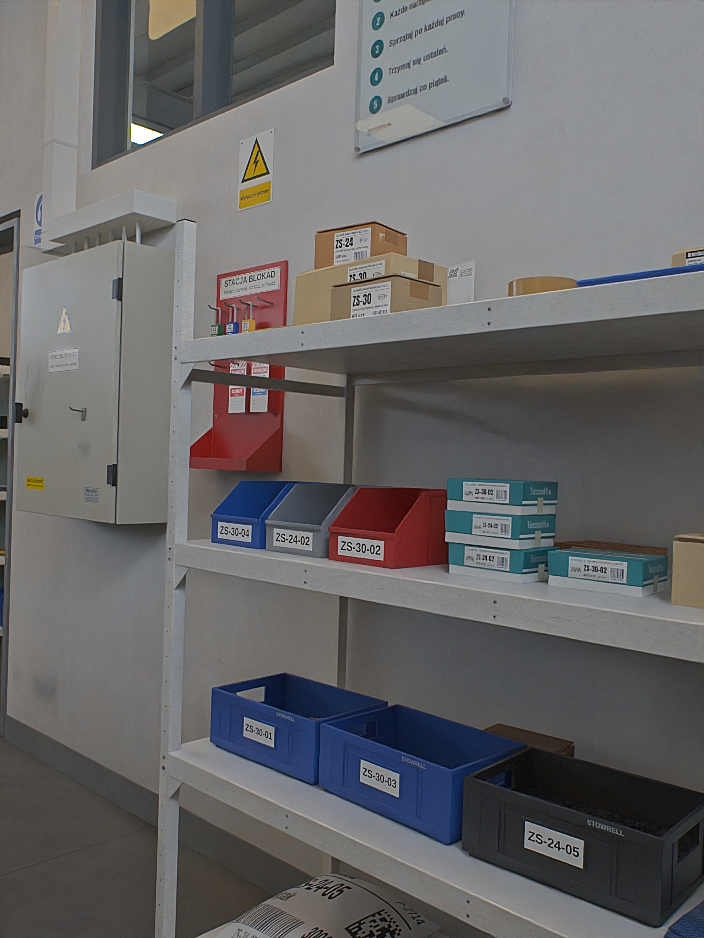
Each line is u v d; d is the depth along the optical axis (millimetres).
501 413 1769
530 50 1733
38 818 2665
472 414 1821
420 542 1410
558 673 1667
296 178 2228
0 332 5251
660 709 1522
